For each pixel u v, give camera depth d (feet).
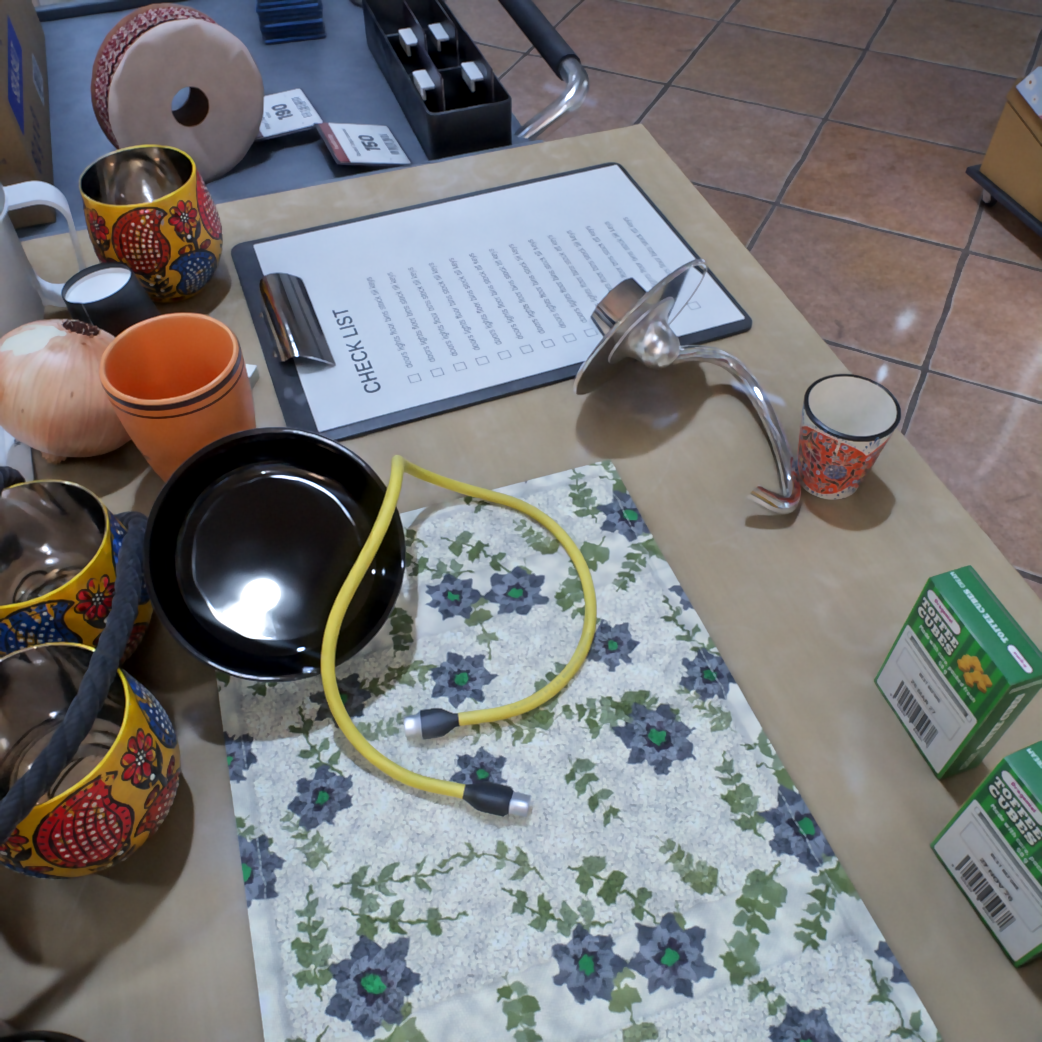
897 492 1.841
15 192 1.979
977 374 6.388
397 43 3.179
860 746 1.509
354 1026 1.253
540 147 2.657
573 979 1.285
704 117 8.569
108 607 1.452
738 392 2.023
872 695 1.565
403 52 3.207
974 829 1.288
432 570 1.721
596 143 2.666
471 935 1.323
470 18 9.904
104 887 1.385
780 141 8.294
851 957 1.298
